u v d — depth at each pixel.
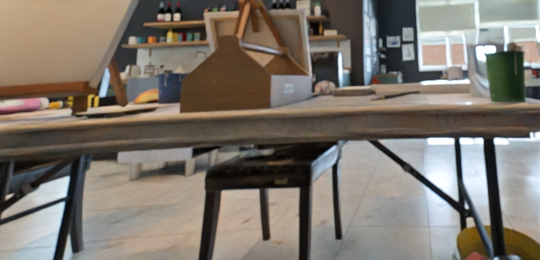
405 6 6.330
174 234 1.864
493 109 0.645
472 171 2.703
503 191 2.248
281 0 4.445
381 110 0.662
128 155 2.995
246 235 1.767
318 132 0.668
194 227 1.921
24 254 1.853
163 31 4.729
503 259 0.581
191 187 2.651
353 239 1.649
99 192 2.752
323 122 0.672
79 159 1.403
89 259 1.706
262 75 0.735
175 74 1.190
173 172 3.153
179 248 1.702
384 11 6.351
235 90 0.733
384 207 2.016
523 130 0.636
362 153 3.443
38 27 0.913
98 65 0.843
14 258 1.825
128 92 3.073
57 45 0.881
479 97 0.851
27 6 0.949
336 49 4.485
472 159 3.081
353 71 4.426
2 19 0.934
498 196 0.685
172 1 4.780
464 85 1.063
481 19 6.284
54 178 1.649
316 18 4.307
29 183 1.090
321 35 4.536
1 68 0.862
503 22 6.242
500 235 0.674
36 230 2.142
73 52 0.867
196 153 3.029
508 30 6.243
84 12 0.926
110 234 1.953
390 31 6.288
